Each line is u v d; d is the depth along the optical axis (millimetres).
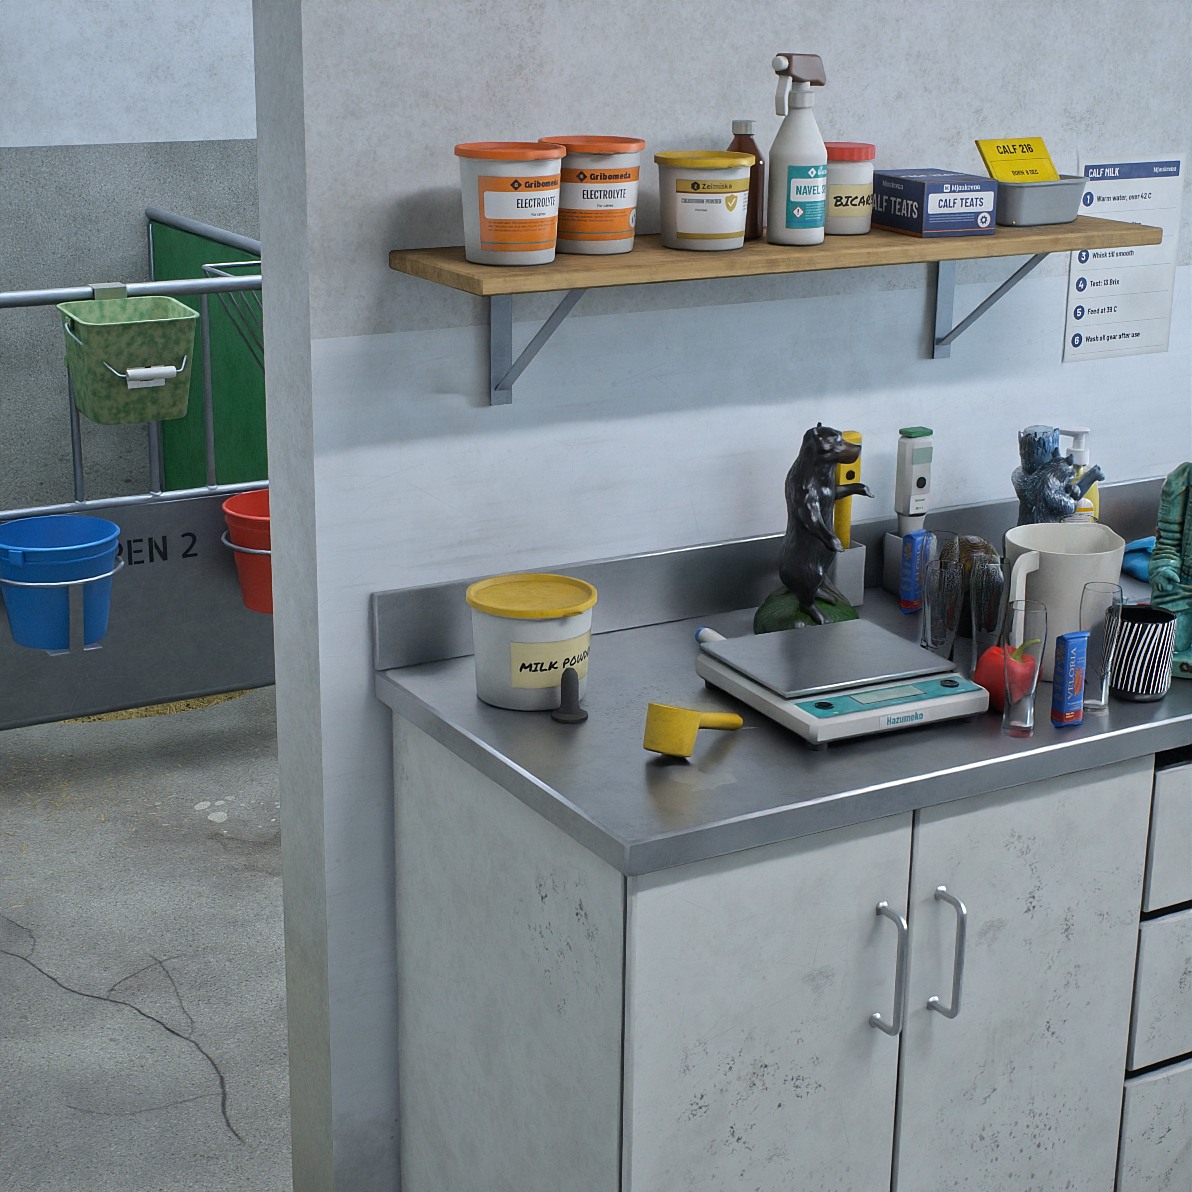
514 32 2518
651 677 2622
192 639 4790
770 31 2698
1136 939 2599
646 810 2216
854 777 2311
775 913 2287
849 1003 2379
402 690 2574
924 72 2837
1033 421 3100
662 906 2204
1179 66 3063
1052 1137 2616
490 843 2461
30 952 3813
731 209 2516
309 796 2702
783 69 2511
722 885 2238
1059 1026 2569
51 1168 3141
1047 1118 2602
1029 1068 2561
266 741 4839
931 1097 2487
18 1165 3148
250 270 5487
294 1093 2912
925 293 2936
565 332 2661
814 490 2689
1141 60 3024
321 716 2628
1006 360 3043
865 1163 2460
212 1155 3180
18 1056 3456
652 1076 2259
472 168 2362
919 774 2322
